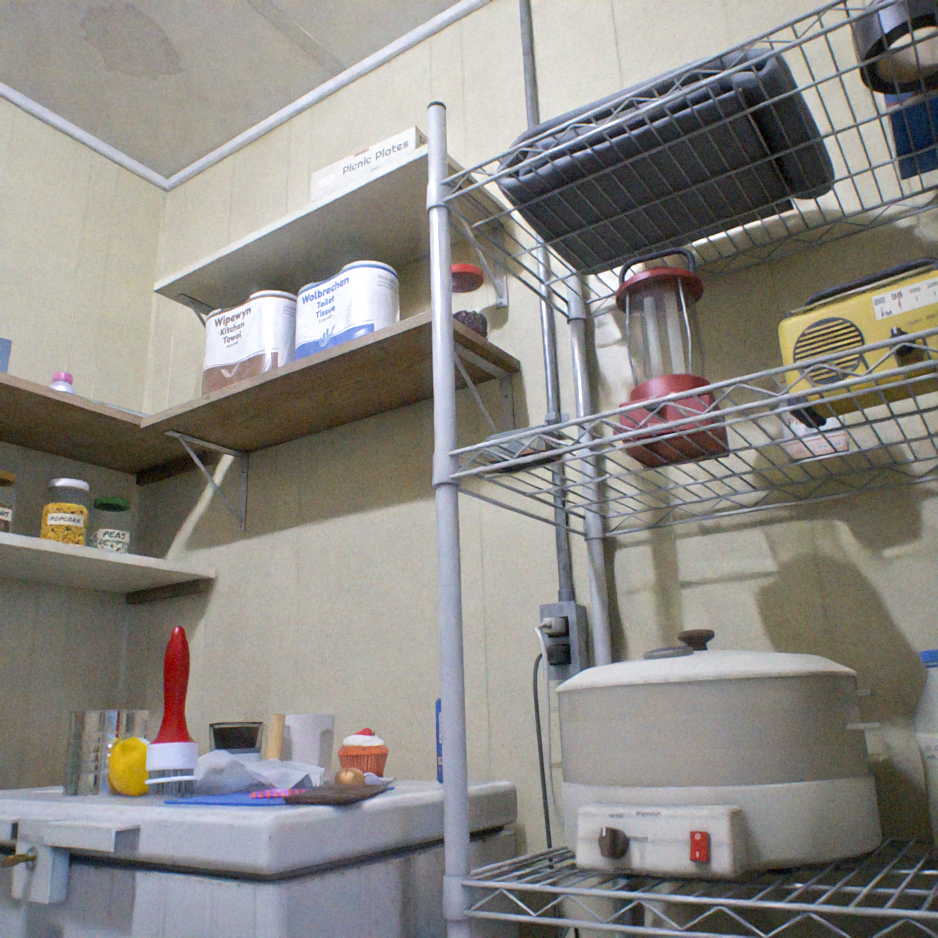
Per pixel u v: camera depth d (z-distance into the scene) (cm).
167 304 209.2
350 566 153.1
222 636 168.7
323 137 188.1
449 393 95.4
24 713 164.1
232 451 173.7
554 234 116.0
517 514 134.9
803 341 86.3
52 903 90.6
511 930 105.6
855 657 101.8
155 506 192.2
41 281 185.9
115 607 185.6
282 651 158.1
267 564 166.0
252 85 190.0
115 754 103.0
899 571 101.2
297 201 188.0
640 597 119.7
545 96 152.4
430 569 142.4
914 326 79.5
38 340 182.6
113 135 203.8
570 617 120.7
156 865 87.7
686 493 119.3
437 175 104.1
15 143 186.8
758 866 72.2
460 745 84.0
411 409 153.4
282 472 169.7
